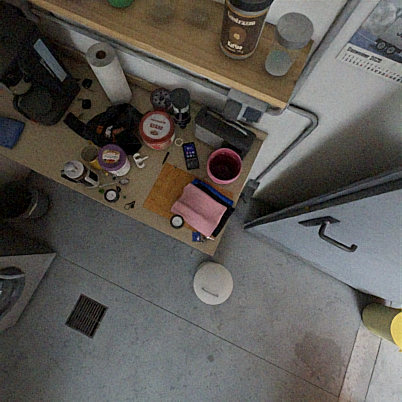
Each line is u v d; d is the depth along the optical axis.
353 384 1.614
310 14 0.491
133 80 1.015
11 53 0.712
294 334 1.674
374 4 0.430
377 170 0.868
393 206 0.515
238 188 0.956
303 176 1.169
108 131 0.960
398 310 1.518
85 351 1.621
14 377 1.579
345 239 0.865
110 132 0.963
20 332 1.636
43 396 1.560
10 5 0.837
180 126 1.004
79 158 0.967
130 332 1.652
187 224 0.919
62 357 1.610
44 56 0.799
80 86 1.036
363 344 1.668
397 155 0.754
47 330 1.642
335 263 1.305
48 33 0.997
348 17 0.449
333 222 0.757
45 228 1.787
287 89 0.508
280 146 1.009
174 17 0.540
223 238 1.803
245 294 1.722
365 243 0.801
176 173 0.961
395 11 0.422
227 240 1.800
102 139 0.980
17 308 1.573
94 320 1.663
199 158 0.979
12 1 0.837
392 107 0.605
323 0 0.459
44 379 1.580
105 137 0.971
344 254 1.052
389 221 0.584
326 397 1.597
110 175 0.955
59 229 1.788
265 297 1.721
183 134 1.000
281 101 0.502
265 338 1.664
